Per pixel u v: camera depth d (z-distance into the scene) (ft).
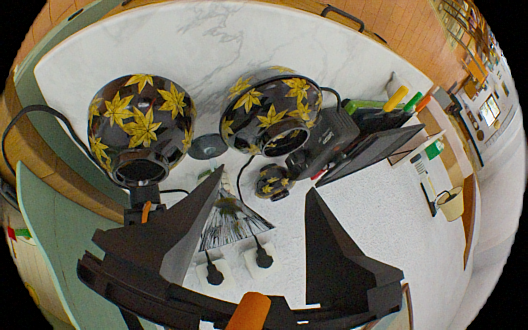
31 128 0.194
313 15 0.471
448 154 8.757
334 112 0.899
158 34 0.345
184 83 0.543
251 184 1.803
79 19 0.347
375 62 0.738
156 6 0.275
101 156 0.335
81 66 0.267
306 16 0.447
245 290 1.280
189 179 1.221
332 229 0.287
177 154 0.476
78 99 0.343
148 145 0.375
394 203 2.156
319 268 0.287
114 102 0.299
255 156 1.283
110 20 0.225
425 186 1.996
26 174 0.197
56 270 0.226
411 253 1.785
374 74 0.838
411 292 1.437
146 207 0.757
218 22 0.391
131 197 0.813
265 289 1.318
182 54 0.441
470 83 8.163
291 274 1.435
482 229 2.977
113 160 0.349
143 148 0.370
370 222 1.900
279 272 1.425
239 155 1.180
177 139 0.439
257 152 0.650
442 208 1.968
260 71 0.473
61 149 0.474
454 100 9.763
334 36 0.543
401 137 1.196
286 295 1.318
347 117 0.917
